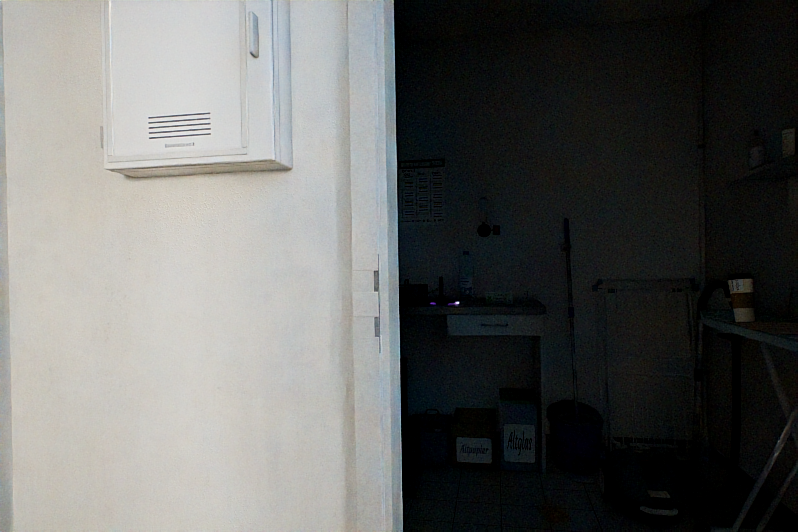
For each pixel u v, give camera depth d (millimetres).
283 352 988
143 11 934
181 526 1032
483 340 3289
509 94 3245
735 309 1864
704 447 2912
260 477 1000
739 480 2632
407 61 3362
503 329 2757
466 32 3222
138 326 1045
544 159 3209
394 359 1004
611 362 3148
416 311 2831
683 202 3066
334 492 972
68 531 1080
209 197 1014
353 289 946
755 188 2447
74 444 1075
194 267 1021
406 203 3370
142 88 936
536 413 2772
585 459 2627
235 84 902
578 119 3170
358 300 944
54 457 1085
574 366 2899
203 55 913
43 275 1085
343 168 963
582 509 2350
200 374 1021
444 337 3334
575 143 3175
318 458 977
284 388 989
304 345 981
